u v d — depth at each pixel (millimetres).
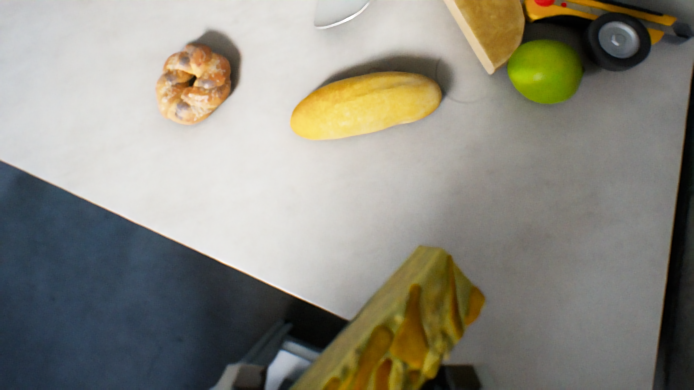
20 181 1473
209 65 539
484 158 492
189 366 1237
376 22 562
